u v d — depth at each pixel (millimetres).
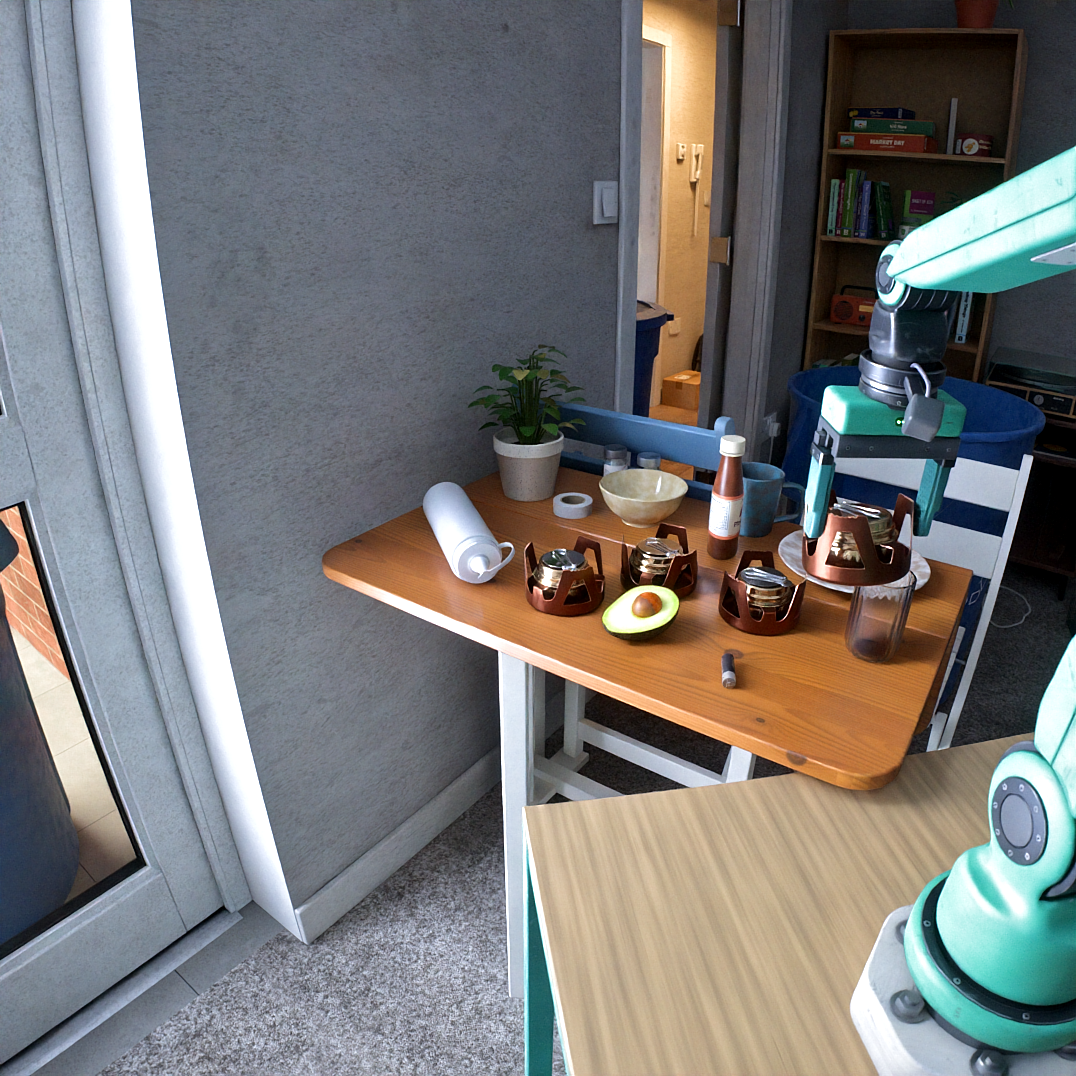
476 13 1078
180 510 976
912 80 2362
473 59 1103
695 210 4338
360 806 1353
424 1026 1161
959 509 1573
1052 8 2017
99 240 883
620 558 1071
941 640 857
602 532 1150
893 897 585
